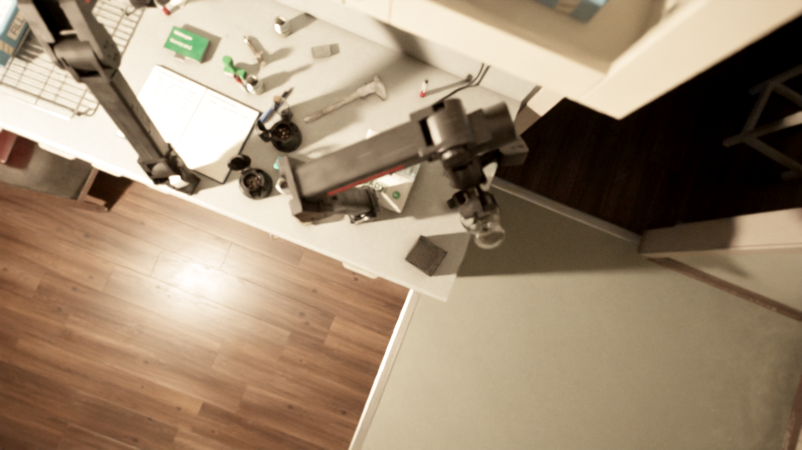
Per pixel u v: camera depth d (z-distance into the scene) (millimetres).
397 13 397
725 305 1943
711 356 1915
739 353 1926
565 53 369
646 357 1894
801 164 2041
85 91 919
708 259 1665
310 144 970
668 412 1876
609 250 1930
